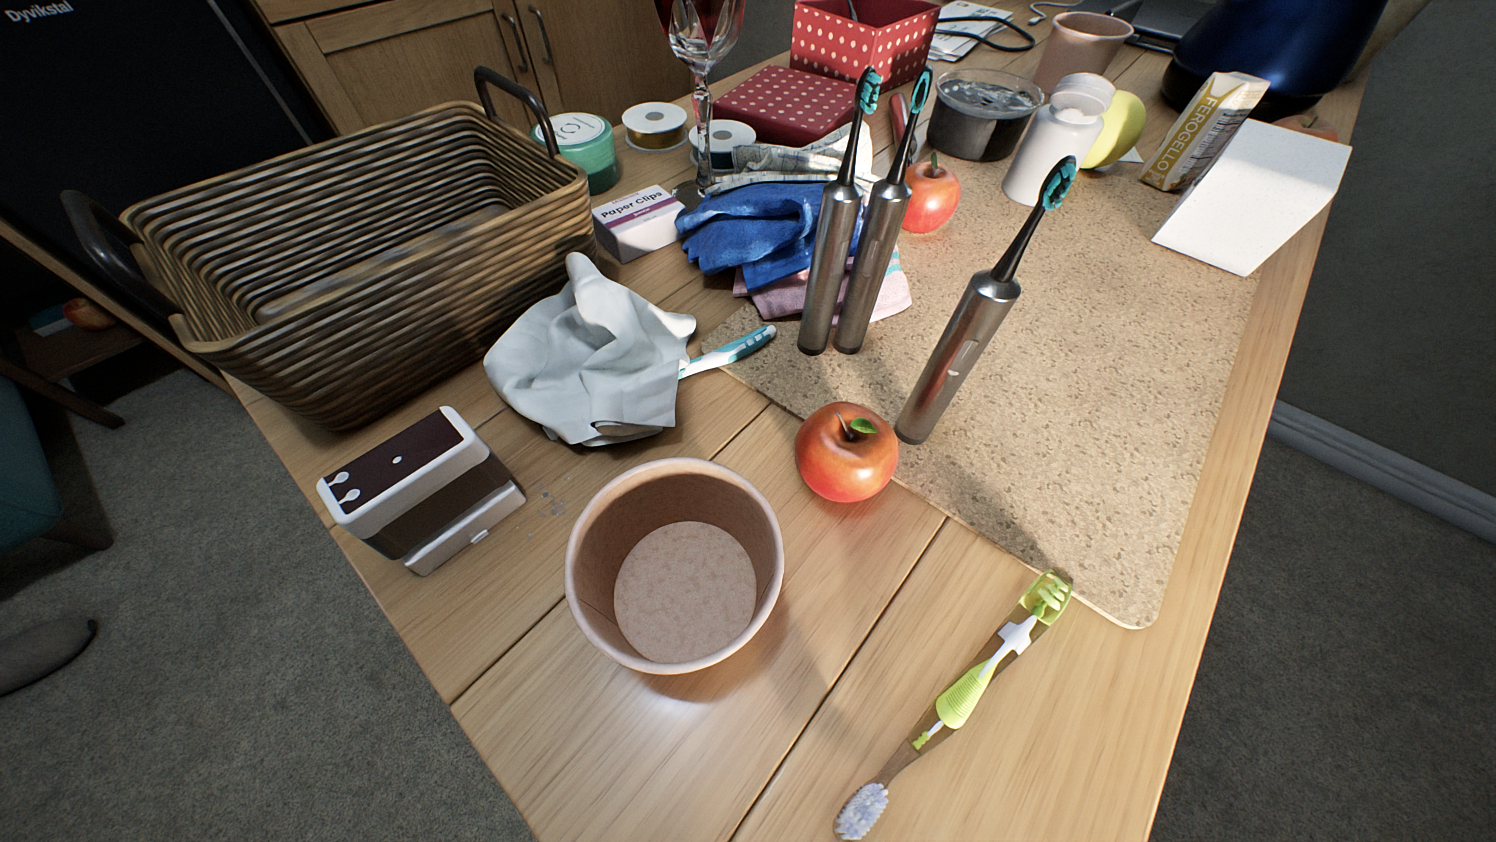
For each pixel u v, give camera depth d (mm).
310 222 382
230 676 896
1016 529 290
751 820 214
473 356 362
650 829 212
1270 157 393
